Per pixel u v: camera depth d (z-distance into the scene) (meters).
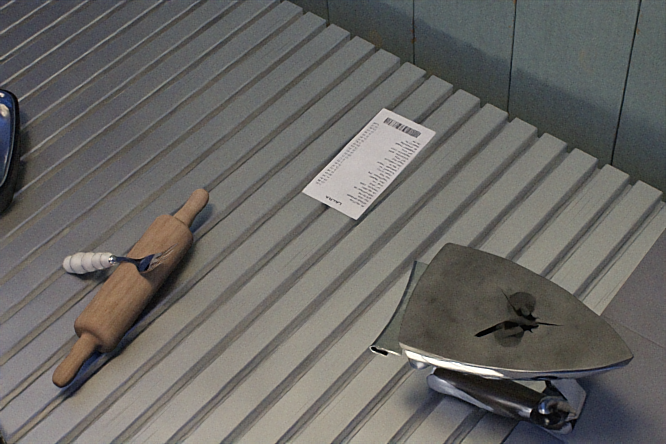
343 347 0.981
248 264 1.048
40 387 0.971
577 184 1.096
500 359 0.812
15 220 1.100
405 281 1.025
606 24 1.162
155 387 0.964
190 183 1.120
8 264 1.064
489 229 1.070
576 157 1.114
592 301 0.999
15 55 1.277
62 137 1.173
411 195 1.093
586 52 1.205
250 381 0.963
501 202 1.081
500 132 1.145
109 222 1.092
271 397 0.957
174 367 0.977
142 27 1.285
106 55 1.256
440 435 0.919
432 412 0.933
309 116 1.174
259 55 1.242
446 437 0.917
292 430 0.934
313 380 0.960
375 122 1.162
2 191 1.083
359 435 0.923
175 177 1.132
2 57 1.265
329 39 1.253
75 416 0.950
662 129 1.197
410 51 1.411
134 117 1.187
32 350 0.997
